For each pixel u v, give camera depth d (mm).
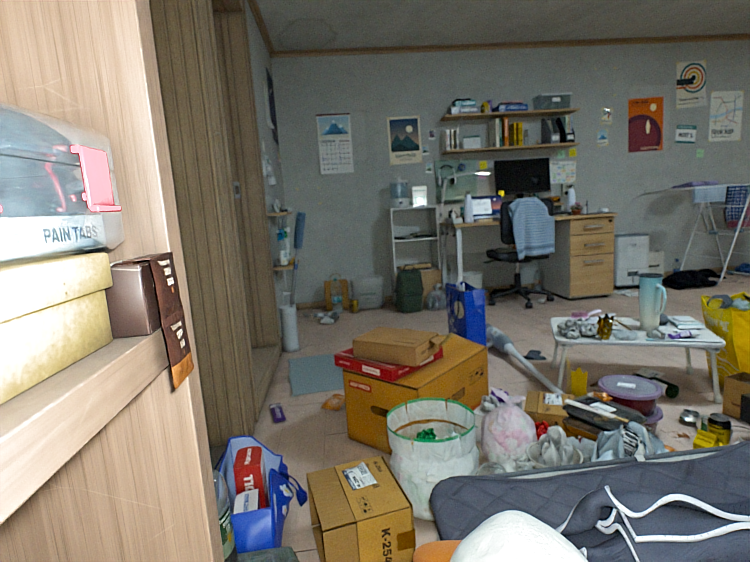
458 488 1022
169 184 366
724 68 4319
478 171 3883
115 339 305
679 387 2064
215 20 2532
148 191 346
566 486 1003
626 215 4443
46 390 218
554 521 897
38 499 374
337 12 3192
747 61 4331
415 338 1683
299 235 2803
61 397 208
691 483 985
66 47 326
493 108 4092
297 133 4020
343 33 3583
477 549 578
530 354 2614
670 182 4437
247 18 2782
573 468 1098
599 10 3472
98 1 324
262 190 2726
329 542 1057
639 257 4107
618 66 4215
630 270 4114
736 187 4321
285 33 3504
